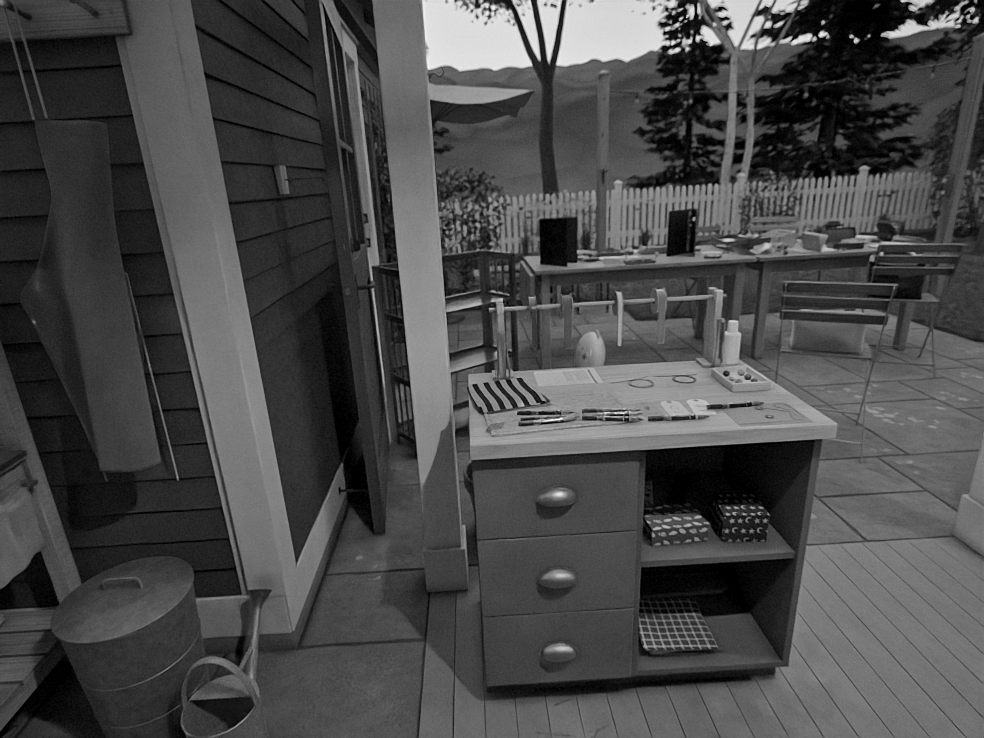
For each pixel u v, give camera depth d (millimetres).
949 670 1554
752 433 1234
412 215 1575
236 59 1599
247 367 1496
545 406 1403
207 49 1414
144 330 1439
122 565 1539
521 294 4469
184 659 1438
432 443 1797
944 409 3131
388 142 1515
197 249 1365
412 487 2652
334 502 2309
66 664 1752
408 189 1553
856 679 1543
